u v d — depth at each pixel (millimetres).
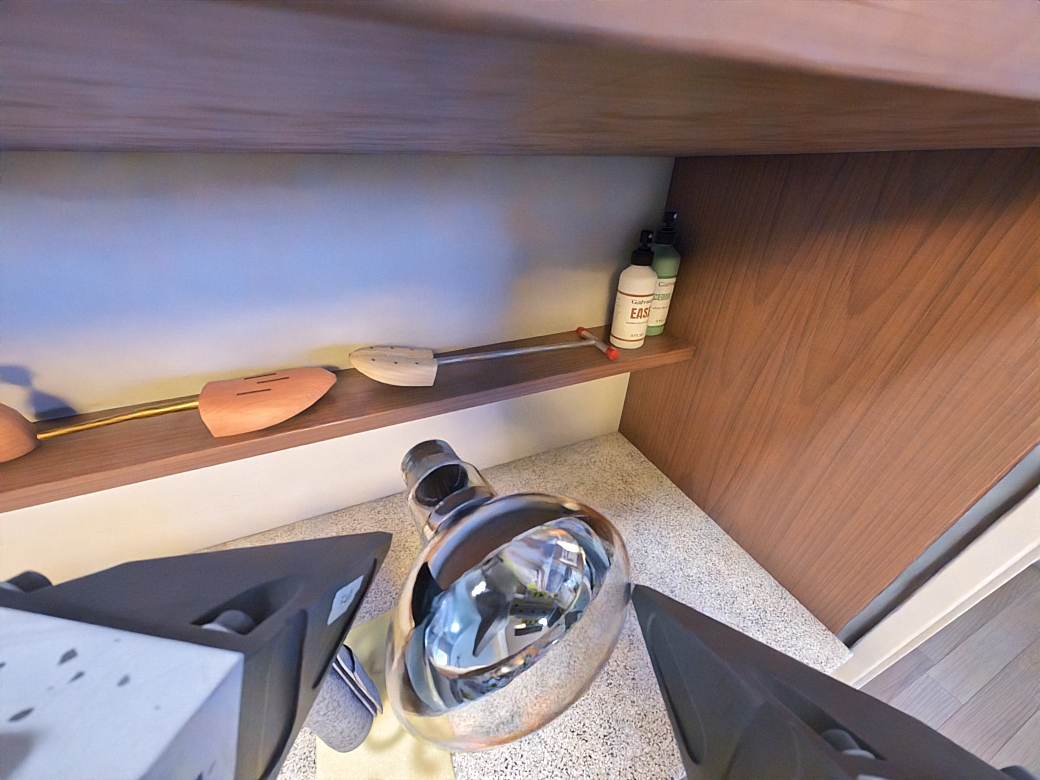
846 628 391
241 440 300
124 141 151
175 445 294
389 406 342
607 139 143
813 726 58
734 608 391
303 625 57
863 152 274
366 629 372
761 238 356
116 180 268
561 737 303
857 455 319
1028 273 218
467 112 70
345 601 73
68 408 328
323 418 326
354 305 376
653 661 89
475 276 409
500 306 440
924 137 134
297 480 456
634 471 567
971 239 235
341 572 71
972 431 252
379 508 506
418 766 287
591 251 449
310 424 318
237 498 437
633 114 73
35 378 308
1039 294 216
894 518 304
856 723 56
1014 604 1224
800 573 390
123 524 401
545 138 137
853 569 341
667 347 452
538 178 381
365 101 58
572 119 81
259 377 337
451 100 57
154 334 324
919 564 322
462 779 282
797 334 344
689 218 427
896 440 292
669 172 434
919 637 333
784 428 374
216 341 345
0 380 300
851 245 293
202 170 282
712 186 392
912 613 319
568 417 588
